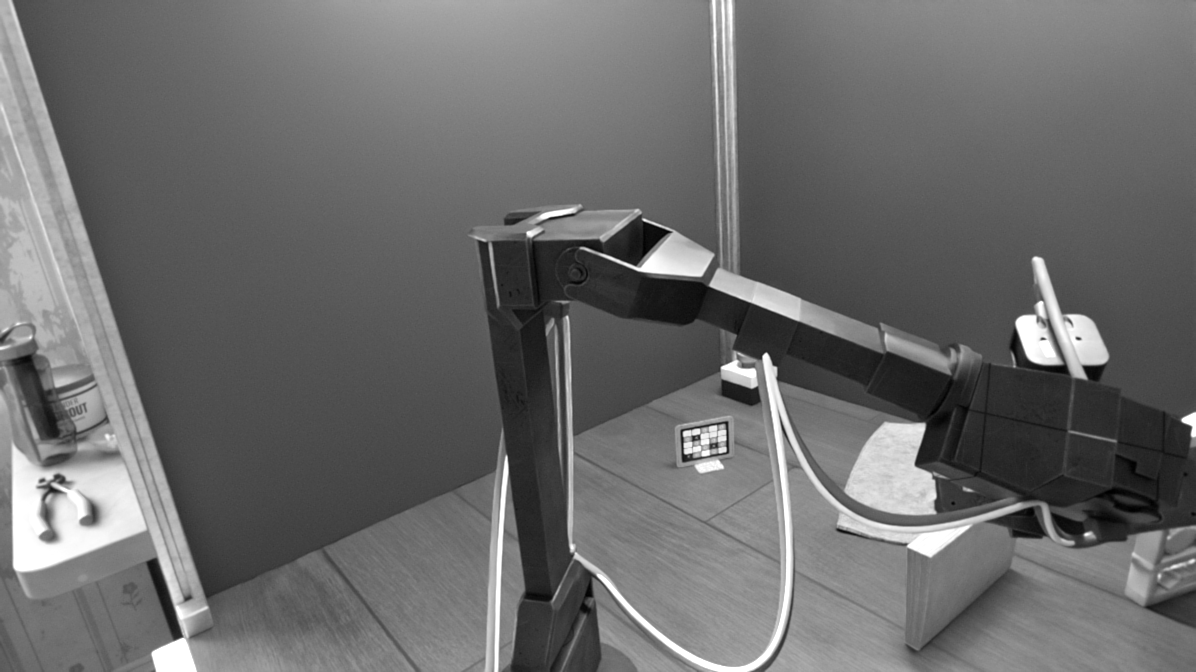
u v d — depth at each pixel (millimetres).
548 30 949
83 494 1053
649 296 357
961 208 934
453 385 966
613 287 356
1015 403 351
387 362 897
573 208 433
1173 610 671
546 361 457
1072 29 788
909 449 984
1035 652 638
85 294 664
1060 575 729
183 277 733
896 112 967
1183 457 344
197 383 762
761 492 926
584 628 523
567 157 1010
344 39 787
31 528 972
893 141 981
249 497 821
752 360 1177
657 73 1086
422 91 855
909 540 795
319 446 863
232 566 825
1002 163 881
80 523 959
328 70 783
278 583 830
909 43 929
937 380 353
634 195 1106
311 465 861
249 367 793
